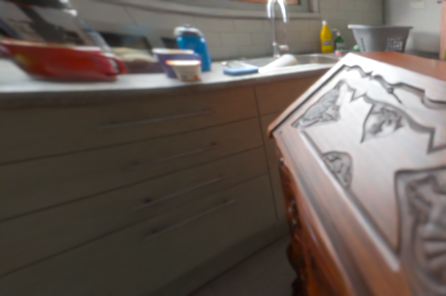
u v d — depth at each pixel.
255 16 1.619
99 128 0.919
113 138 0.967
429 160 0.491
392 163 0.534
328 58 1.783
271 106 1.268
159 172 1.041
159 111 1.002
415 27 2.213
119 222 1.031
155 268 1.123
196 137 1.080
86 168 0.962
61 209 0.969
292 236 1.023
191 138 1.070
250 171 1.253
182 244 1.145
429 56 2.039
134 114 0.974
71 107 0.922
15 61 0.944
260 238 1.421
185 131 1.054
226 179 1.185
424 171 0.486
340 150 0.656
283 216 1.424
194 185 1.112
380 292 0.373
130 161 0.997
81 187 0.970
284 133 0.882
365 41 1.781
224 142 1.150
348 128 0.707
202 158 1.108
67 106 0.919
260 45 1.694
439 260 0.364
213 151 1.128
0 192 0.923
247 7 1.657
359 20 2.218
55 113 0.915
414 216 0.430
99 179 0.979
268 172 1.331
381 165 0.546
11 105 0.865
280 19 1.762
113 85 0.946
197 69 1.038
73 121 0.929
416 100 0.641
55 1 1.004
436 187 0.450
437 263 0.362
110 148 0.970
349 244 0.454
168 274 1.152
